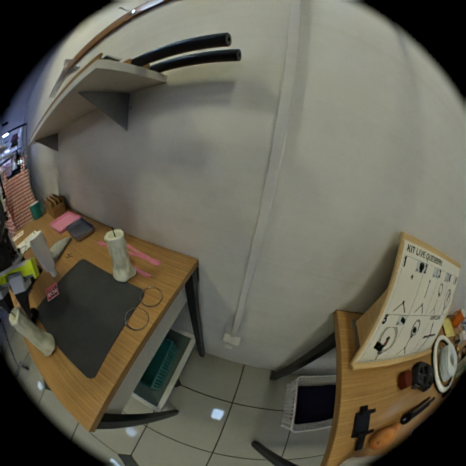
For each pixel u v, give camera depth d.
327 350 0.411
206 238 0.388
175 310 0.415
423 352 0.173
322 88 0.170
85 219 0.499
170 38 0.146
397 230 0.243
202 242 0.398
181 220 0.382
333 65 0.136
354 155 0.213
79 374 0.110
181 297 0.441
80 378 0.105
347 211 0.266
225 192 0.317
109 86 0.153
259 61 0.169
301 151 0.241
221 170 0.296
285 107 0.201
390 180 0.206
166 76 0.204
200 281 0.481
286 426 0.419
